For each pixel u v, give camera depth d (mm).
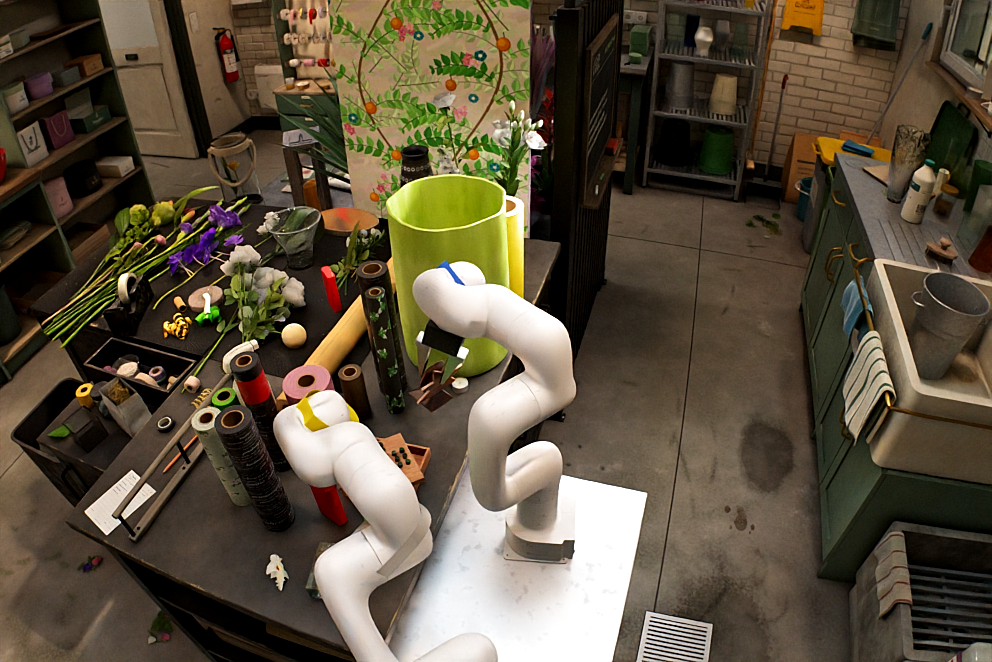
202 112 4631
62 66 3214
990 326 1762
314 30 4548
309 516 1192
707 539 2077
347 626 751
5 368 2742
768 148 4110
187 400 1449
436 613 1119
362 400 1360
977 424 1332
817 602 1843
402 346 1589
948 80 2551
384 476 781
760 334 2932
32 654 1682
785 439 2412
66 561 1992
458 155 1928
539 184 2492
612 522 1269
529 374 923
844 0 3307
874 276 1796
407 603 1136
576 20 1544
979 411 1324
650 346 2889
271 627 1292
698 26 3749
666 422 2519
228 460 1122
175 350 1609
